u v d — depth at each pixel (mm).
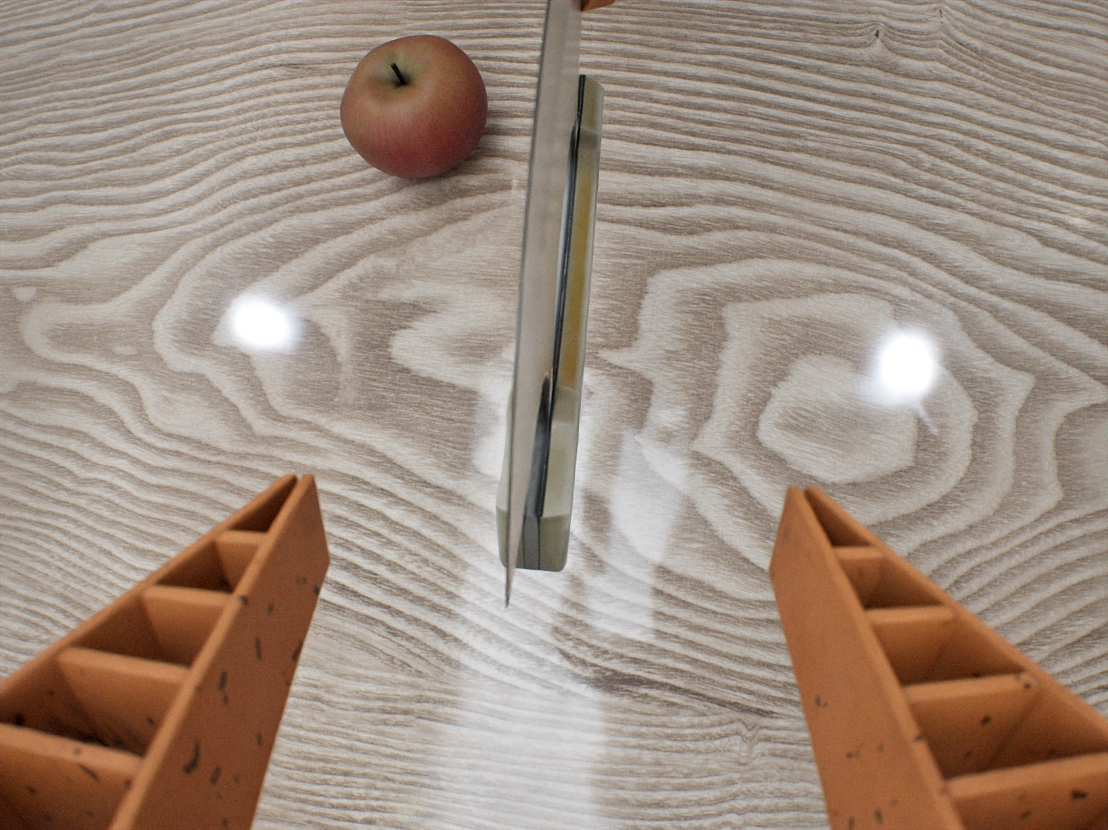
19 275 381
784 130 352
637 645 301
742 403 321
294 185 371
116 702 61
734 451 317
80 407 354
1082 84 345
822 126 350
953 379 314
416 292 349
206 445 341
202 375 350
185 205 377
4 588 334
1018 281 322
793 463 313
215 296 360
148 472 341
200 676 59
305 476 92
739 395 322
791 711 288
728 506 311
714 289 335
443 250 353
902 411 313
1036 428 304
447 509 323
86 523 338
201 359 352
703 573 306
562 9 107
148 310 363
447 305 346
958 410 311
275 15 405
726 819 280
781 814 278
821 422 316
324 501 329
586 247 192
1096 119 339
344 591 318
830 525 88
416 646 310
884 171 342
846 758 66
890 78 354
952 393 313
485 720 299
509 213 354
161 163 387
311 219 365
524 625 308
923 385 315
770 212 342
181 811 52
